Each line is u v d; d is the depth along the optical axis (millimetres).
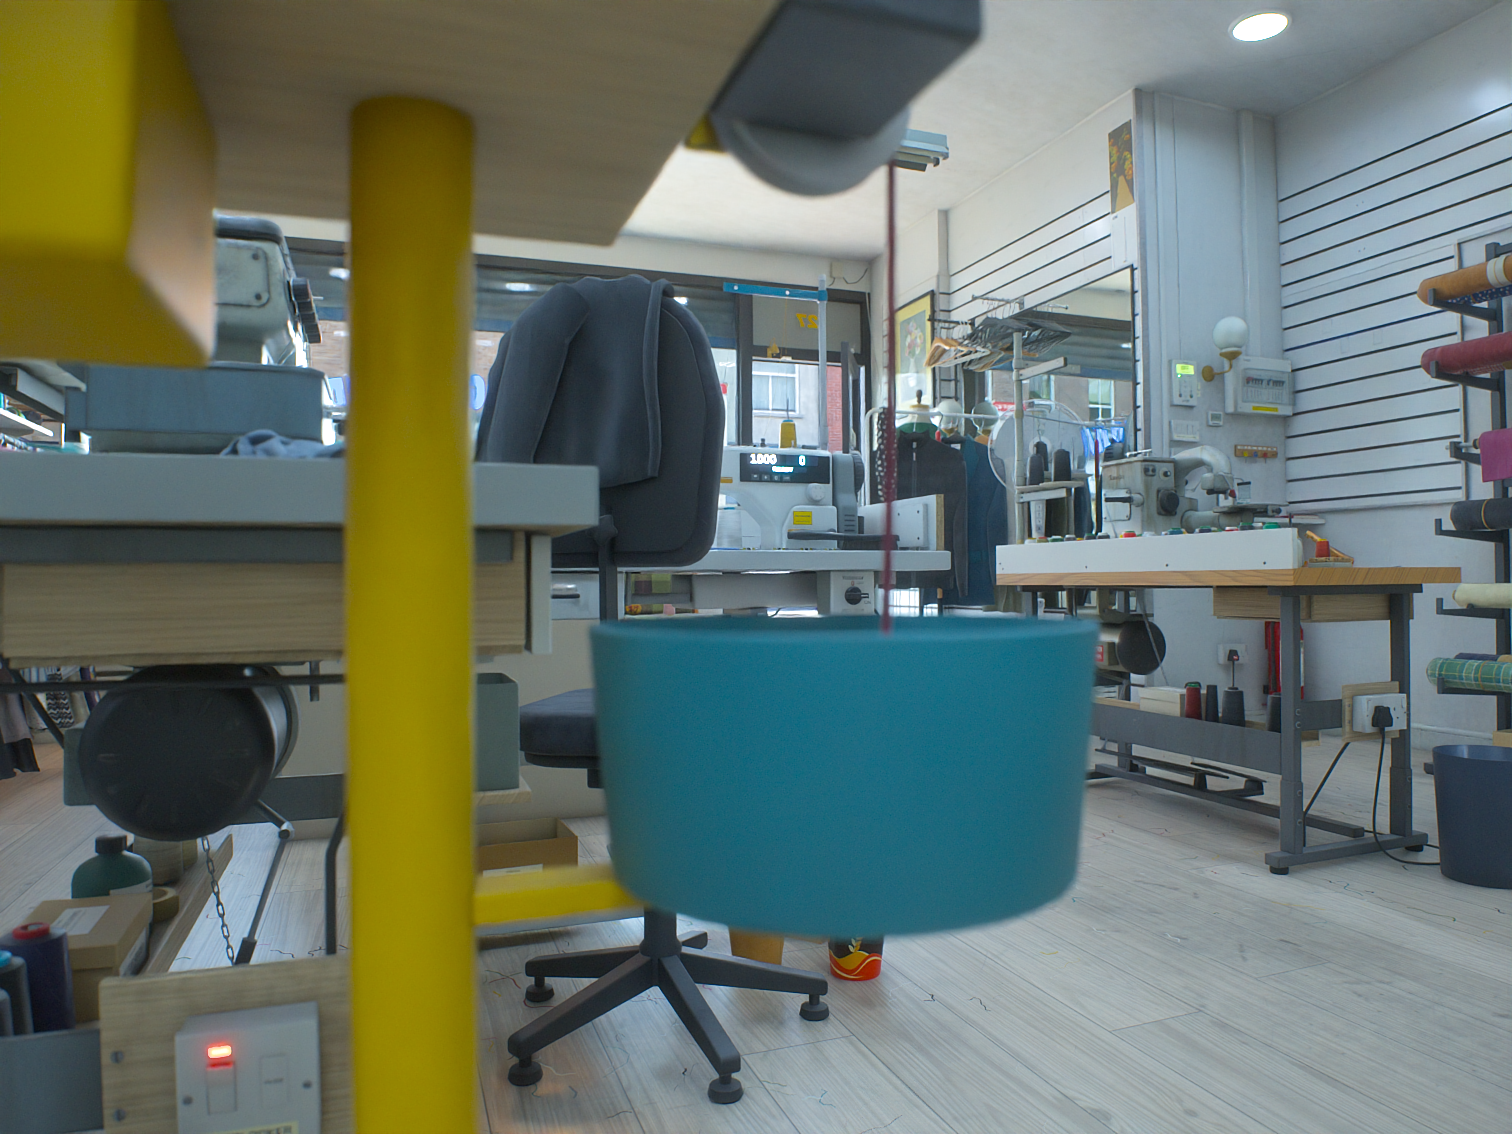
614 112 340
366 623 322
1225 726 2539
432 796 325
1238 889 2224
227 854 1458
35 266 228
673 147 369
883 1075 1407
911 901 288
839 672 283
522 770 2931
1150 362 4310
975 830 292
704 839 300
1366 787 3267
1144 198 4314
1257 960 1804
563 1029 1429
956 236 5704
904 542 2271
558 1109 1318
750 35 292
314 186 399
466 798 336
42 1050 647
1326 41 3901
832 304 6700
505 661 2920
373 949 320
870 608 2092
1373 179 4123
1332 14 3706
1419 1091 1317
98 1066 658
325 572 712
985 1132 1253
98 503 591
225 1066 639
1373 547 4168
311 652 718
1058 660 306
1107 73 4191
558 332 1305
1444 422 3851
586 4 274
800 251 6524
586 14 279
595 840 2723
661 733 307
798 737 285
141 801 901
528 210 430
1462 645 3803
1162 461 3185
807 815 287
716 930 2012
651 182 402
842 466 2238
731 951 1820
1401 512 4046
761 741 289
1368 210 4154
